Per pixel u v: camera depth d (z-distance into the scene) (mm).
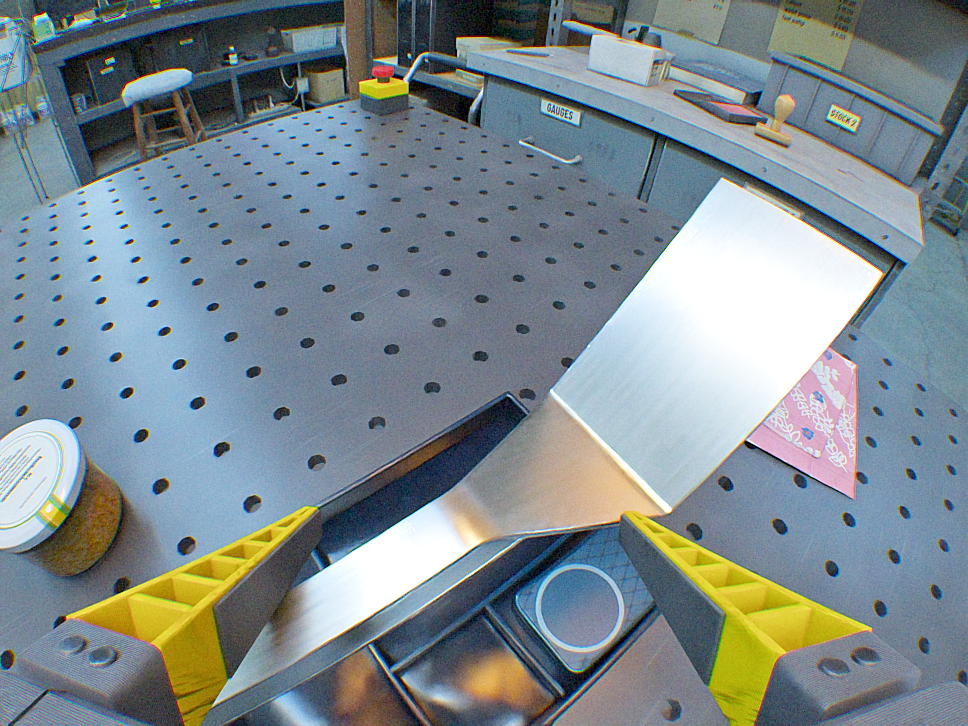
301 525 108
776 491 281
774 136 581
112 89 2041
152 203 512
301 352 346
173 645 52
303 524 109
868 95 574
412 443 297
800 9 739
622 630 197
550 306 406
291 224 479
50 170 2558
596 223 521
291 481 269
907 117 537
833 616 55
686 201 669
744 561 245
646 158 684
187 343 344
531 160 643
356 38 1462
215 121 2828
